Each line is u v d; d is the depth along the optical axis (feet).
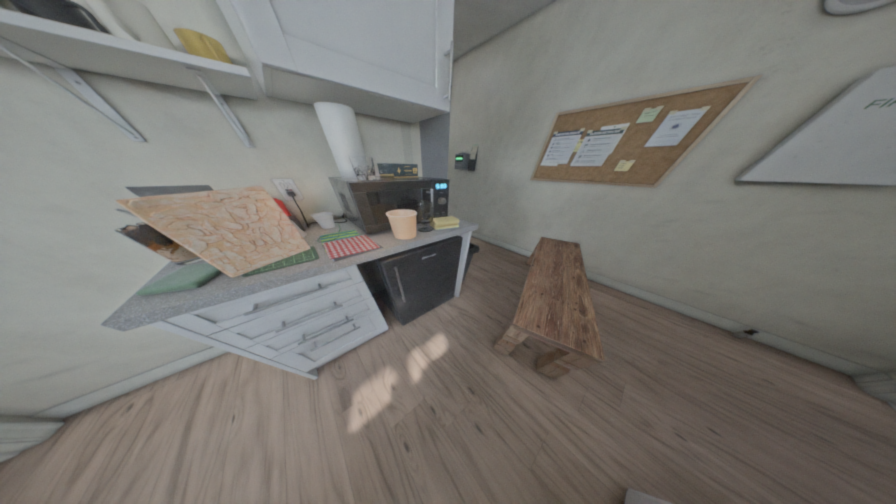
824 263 2.767
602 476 1.986
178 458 2.055
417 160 3.296
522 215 6.282
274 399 2.586
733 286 3.532
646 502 1.661
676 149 3.264
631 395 2.707
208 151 1.825
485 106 5.490
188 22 1.406
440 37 1.755
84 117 1.380
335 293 2.031
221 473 1.961
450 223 2.589
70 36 0.939
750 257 3.234
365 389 2.721
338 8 1.308
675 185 3.487
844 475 2.022
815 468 2.066
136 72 1.299
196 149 1.774
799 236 2.814
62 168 1.442
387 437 2.243
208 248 1.227
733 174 2.985
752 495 1.886
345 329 2.545
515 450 2.158
